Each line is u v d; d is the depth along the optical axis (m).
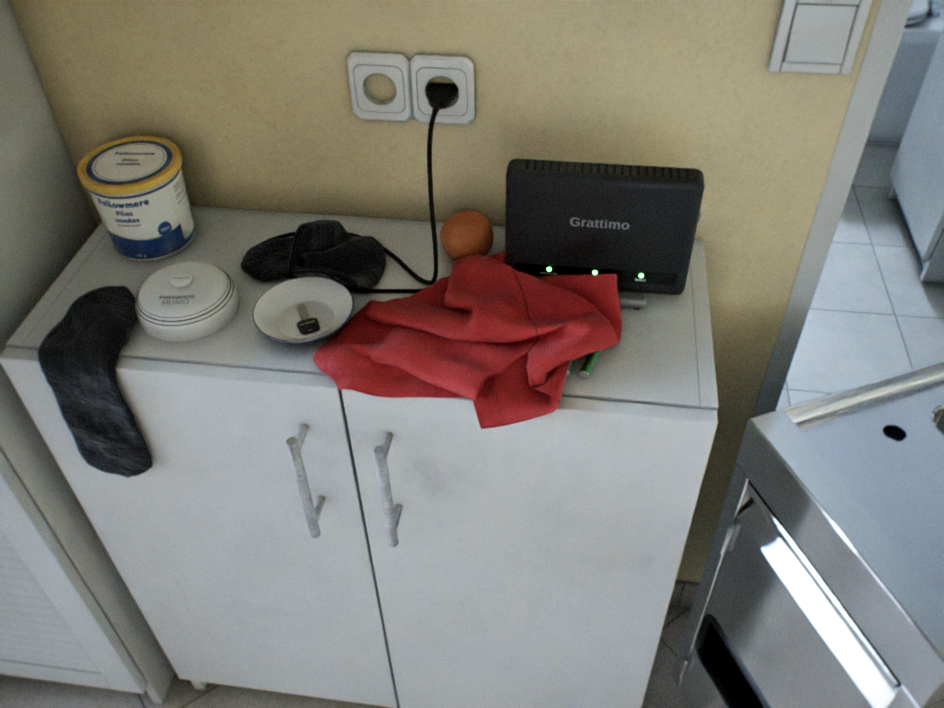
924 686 0.757
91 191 0.969
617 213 0.873
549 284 0.913
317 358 0.883
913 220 2.310
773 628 0.992
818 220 0.997
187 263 0.965
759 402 1.214
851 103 0.895
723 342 1.146
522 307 0.901
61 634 1.312
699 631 1.192
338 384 0.867
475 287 0.931
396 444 0.917
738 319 1.115
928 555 0.828
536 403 0.844
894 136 2.764
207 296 0.922
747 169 0.964
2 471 1.011
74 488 1.070
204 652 1.348
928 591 0.772
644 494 0.915
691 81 0.903
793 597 0.932
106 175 0.966
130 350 0.914
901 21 0.832
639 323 0.927
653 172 0.851
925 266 2.254
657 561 0.997
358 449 0.932
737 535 1.019
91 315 0.916
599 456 0.882
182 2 0.924
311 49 0.940
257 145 1.036
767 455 0.910
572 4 0.865
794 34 0.848
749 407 1.223
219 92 0.994
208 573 1.171
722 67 0.888
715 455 1.304
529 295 0.911
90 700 1.495
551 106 0.946
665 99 0.921
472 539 1.021
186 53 0.965
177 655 1.370
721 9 0.848
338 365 0.867
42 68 1.006
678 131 0.944
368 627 1.212
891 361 2.060
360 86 0.952
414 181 1.040
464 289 0.926
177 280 0.934
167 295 0.922
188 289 0.928
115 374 0.898
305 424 0.914
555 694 1.272
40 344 0.924
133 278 1.004
